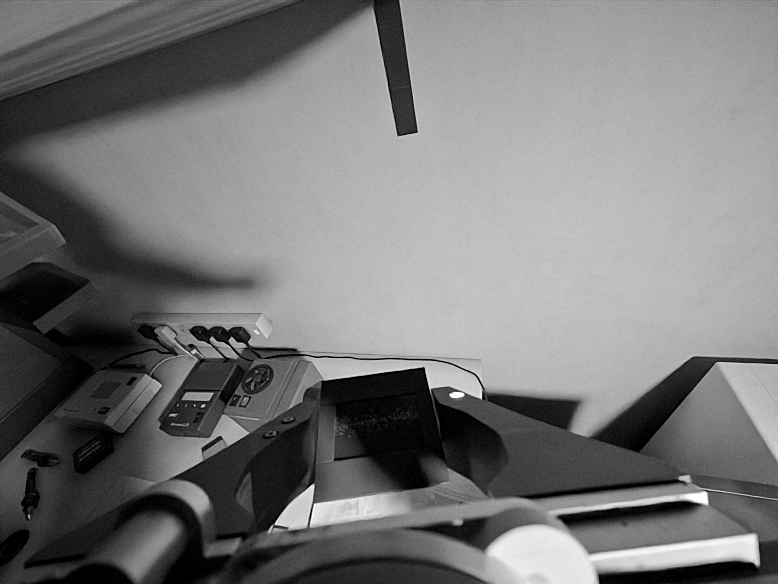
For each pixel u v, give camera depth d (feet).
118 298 2.690
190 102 1.357
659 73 0.986
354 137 1.316
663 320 1.660
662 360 1.870
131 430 2.456
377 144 1.317
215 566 0.188
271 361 2.191
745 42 0.905
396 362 2.368
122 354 3.190
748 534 0.176
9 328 2.564
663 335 1.732
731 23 0.886
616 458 0.242
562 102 1.087
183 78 1.293
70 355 2.929
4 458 2.536
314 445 0.400
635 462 0.234
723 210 1.226
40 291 0.426
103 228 2.074
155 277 2.352
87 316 3.062
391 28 1.031
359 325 2.251
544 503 0.204
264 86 1.249
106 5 0.458
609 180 1.232
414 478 0.368
